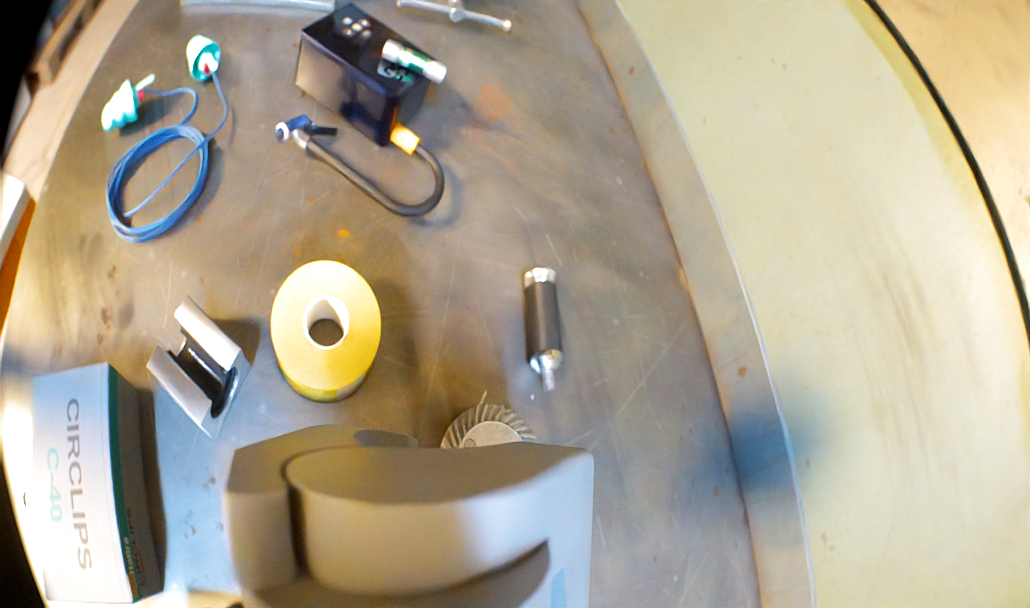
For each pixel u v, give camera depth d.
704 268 0.431
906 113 0.234
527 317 0.293
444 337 0.260
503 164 0.353
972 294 0.187
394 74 0.255
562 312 0.326
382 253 0.256
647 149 0.505
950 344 0.208
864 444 0.282
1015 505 0.118
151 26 0.177
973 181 0.178
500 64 0.415
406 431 0.223
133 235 0.148
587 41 0.576
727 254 0.404
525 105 0.409
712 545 0.324
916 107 0.223
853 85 0.282
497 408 0.250
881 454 0.264
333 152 0.259
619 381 0.333
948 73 0.175
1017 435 0.130
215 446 0.153
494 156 0.351
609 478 0.290
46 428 0.059
